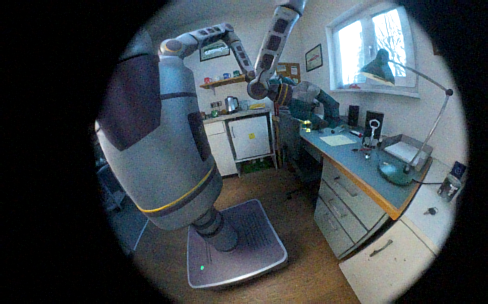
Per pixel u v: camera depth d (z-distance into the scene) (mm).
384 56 189
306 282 421
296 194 1201
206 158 288
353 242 362
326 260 542
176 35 729
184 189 204
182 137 199
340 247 454
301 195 1180
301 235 766
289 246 689
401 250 133
